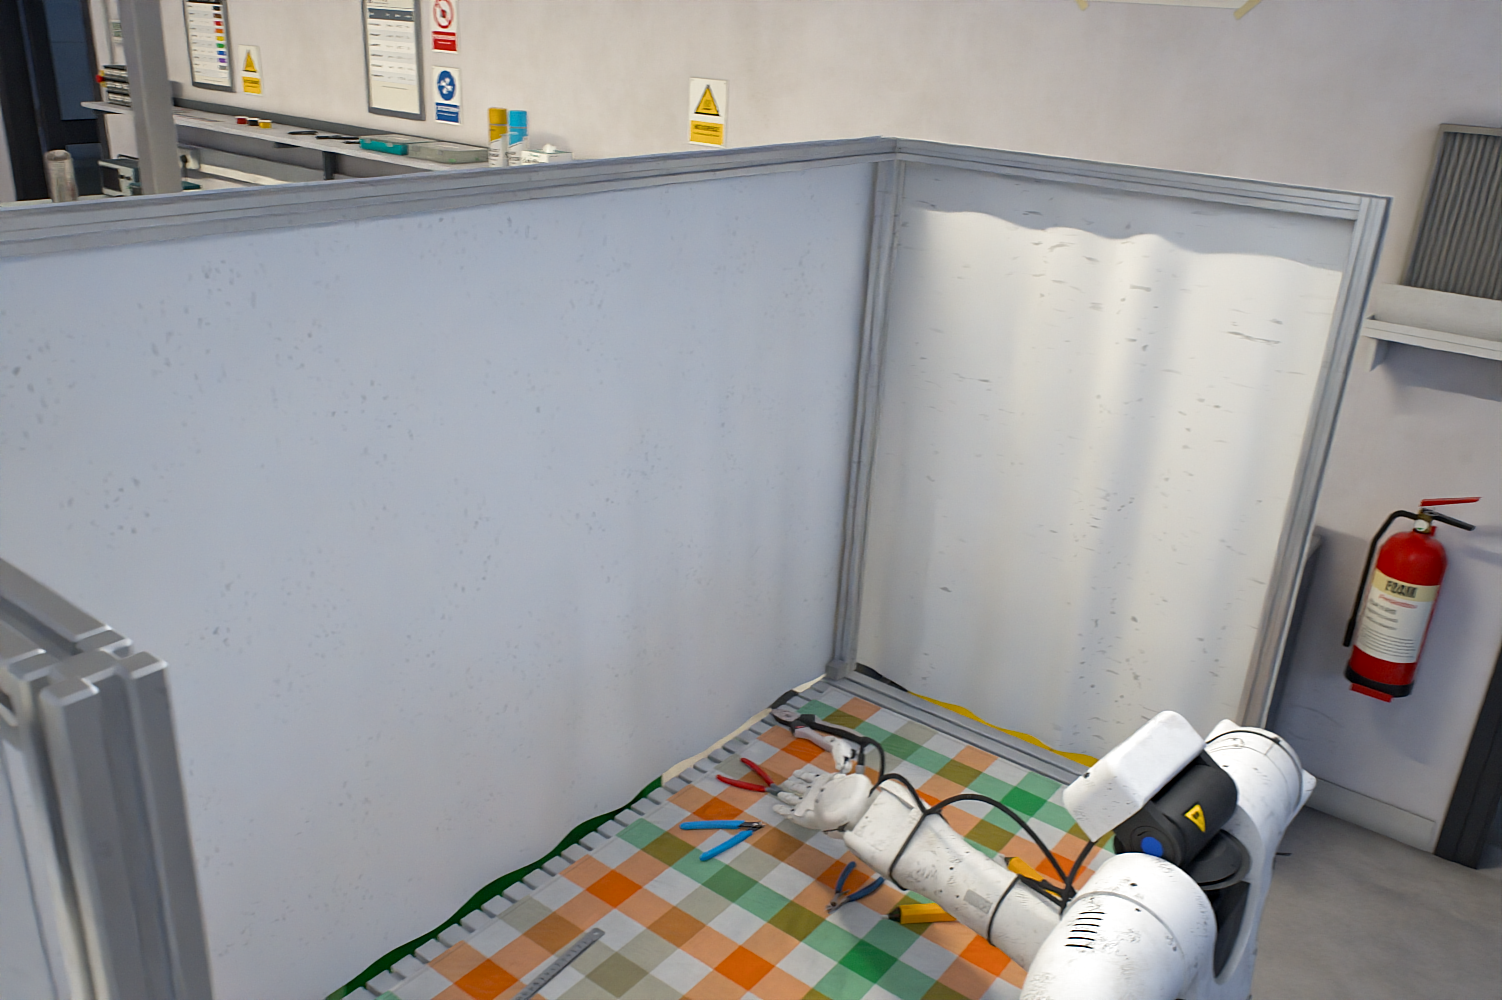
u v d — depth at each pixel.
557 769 1.694
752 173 1.605
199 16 5.323
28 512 1.021
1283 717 3.201
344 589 1.314
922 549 2.098
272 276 1.142
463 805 1.566
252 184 5.437
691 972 1.523
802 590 2.104
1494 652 2.846
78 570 1.068
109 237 0.970
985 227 1.867
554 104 4.189
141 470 1.090
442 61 4.470
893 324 2.022
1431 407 2.786
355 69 4.785
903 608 2.162
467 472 1.414
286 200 1.083
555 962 1.525
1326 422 1.600
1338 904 2.858
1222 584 1.788
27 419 1.000
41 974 0.331
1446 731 2.960
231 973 1.328
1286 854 1.248
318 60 4.910
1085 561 1.908
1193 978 0.933
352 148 4.507
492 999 1.465
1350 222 1.558
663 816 1.813
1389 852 3.053
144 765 0.335
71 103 7.893
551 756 1.671
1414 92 2.638
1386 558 2.791
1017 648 2.032
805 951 1.568
